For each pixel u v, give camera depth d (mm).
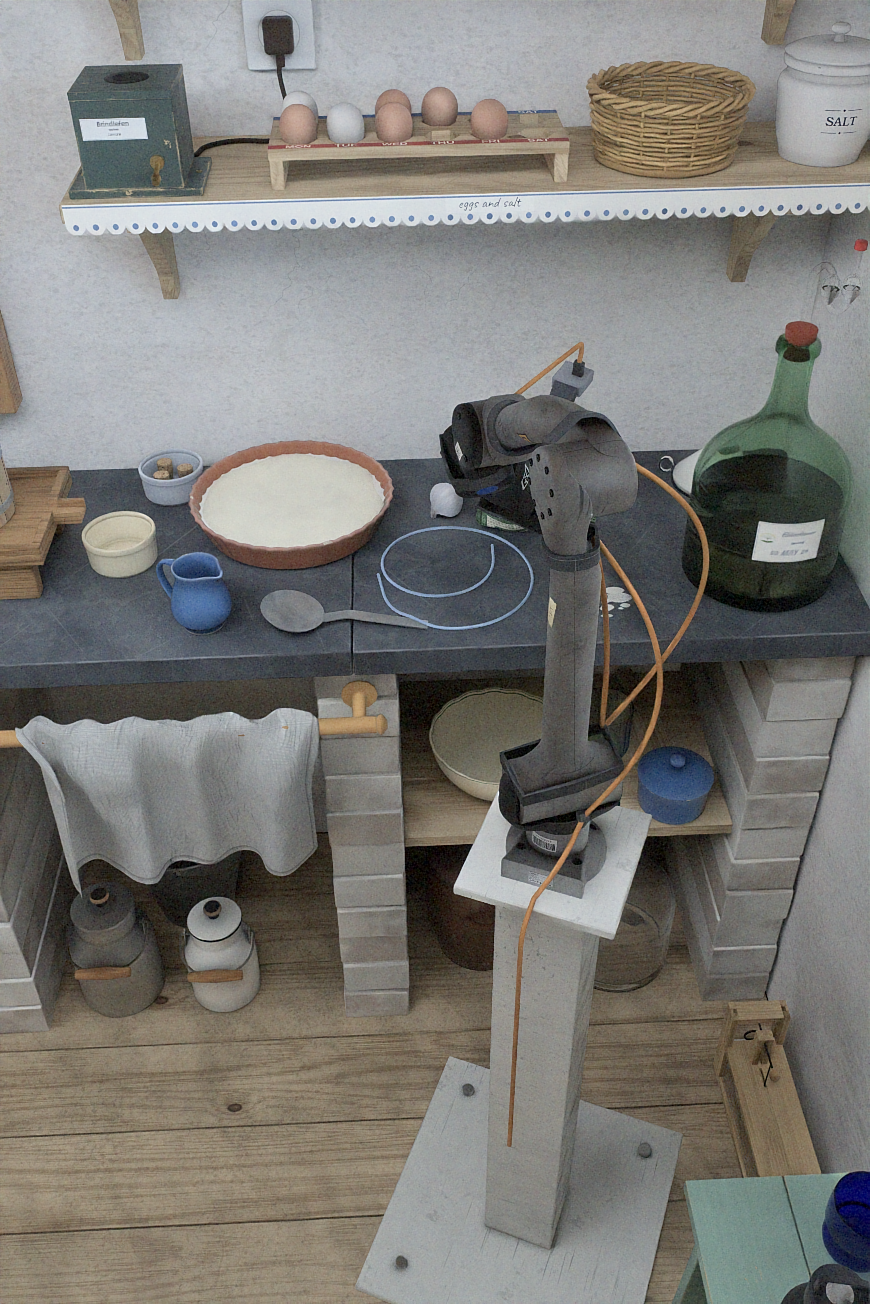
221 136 1529
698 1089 1938
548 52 1490
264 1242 1759
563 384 1346
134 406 1770
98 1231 1775
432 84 1509
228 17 1451
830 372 1661
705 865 2006
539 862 1230
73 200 1353
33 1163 1857
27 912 1932
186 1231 1773
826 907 1763
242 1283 1715
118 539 1667
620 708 1223
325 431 1811
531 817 1184
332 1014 2054
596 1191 1799
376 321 1703
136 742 1516
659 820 1811
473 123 1357
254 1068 1977
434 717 1873
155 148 1323
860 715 1604
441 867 1983
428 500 1749
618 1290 1690
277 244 1628
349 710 1600
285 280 1660
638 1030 2023
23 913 1911
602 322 1720
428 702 2037
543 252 1651
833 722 1663
